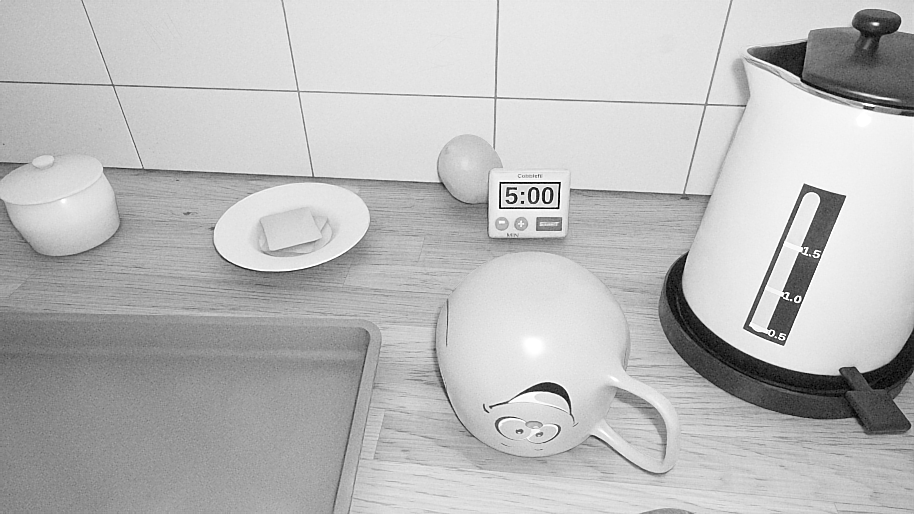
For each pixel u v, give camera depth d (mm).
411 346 487
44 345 484
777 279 396
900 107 325
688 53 564
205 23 598
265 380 458
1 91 670
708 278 444
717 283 436
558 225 579
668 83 583
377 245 593
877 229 357
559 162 646
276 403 441
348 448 379
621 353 373
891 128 330
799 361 414
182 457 407
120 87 651
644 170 641
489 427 383
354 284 548
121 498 384
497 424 375
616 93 595
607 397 380
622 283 543
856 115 335
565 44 572
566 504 380
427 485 392
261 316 517
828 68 347
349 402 441
